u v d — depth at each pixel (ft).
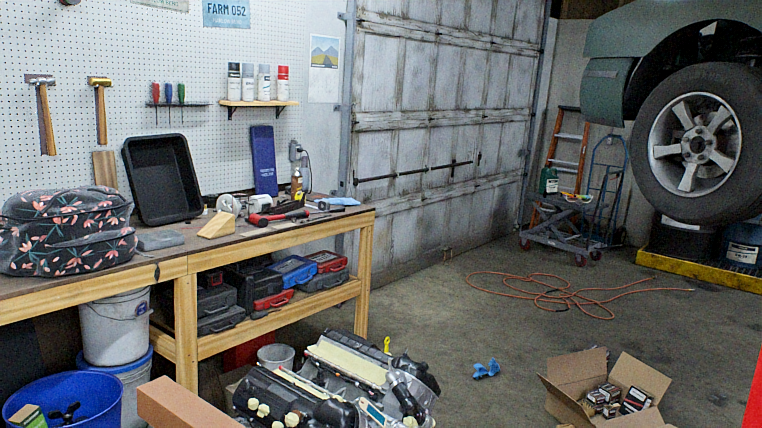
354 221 10.524
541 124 21.946
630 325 13.858
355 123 12.859
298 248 11.234
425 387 7.614
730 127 7.448
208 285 8.873
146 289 8.007
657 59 8.498
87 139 8.389
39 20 7.591
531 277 16.738
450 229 17.706
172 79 9.263
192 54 9.456
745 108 6.887
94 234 6.829
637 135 8.410
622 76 8.679
